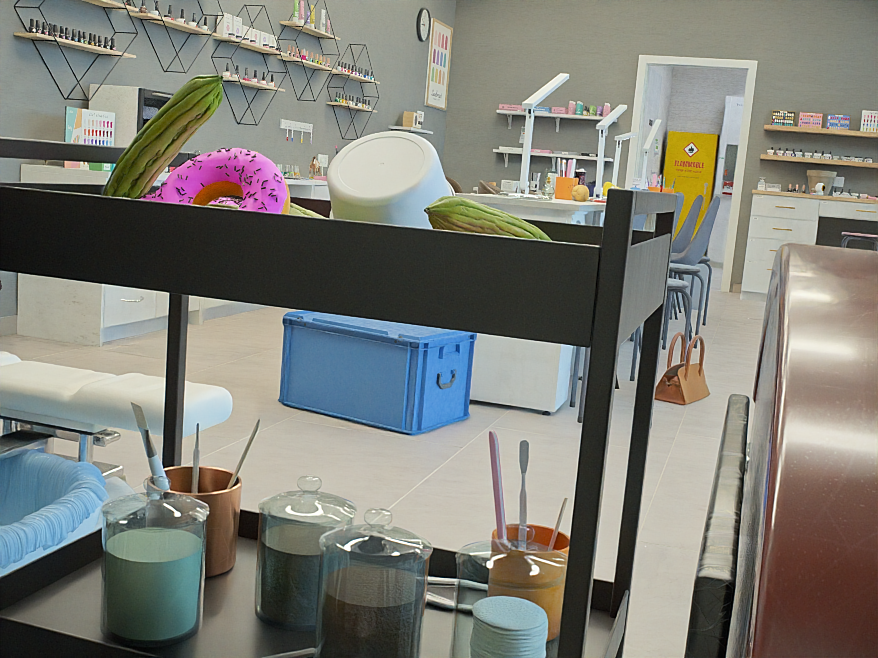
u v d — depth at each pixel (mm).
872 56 8796
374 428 3397
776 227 8635
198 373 4012
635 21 9363
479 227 773
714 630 298
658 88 10232
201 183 757
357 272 654
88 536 959
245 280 679
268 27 6352
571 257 611
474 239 628
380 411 3399
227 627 859
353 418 3449
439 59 9551
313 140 7183
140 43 5107
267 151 6548
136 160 866
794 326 281
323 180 6602
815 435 233
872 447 228
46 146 818
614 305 606
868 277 330
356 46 7696
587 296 611
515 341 3786
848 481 221
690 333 5994
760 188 8725
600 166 4689
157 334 4782
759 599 204
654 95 10041
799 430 235
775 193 8594
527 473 3025
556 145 9717
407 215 890
